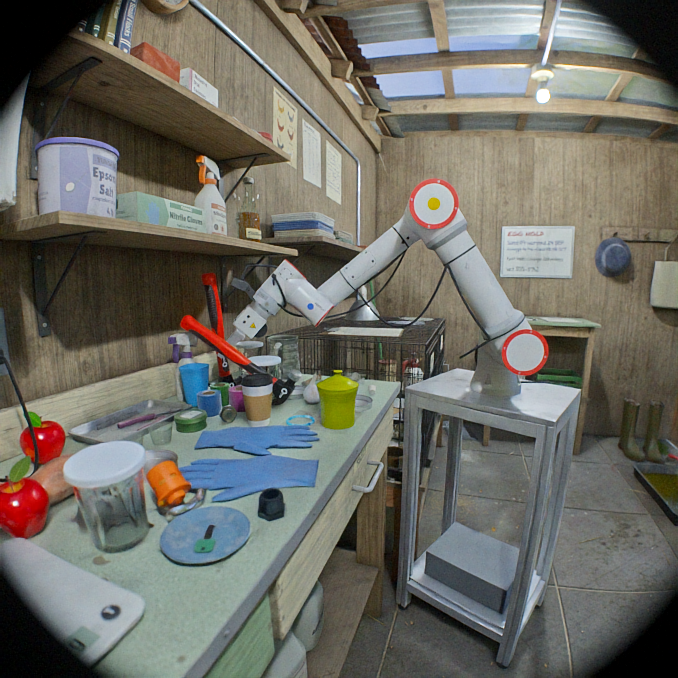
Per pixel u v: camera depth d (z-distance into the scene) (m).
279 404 0.872
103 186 0.559
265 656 0.385
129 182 0.806
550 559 1.144
